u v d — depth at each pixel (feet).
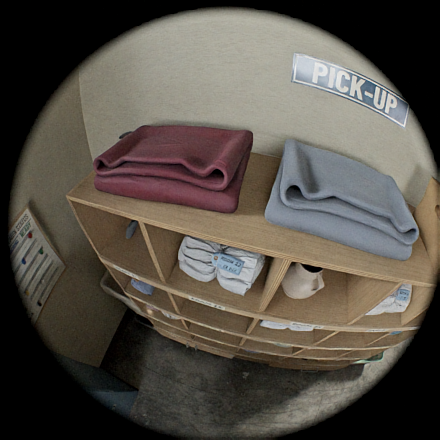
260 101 1.854
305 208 1.252
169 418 3.361
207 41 1.424
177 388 4.237
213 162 1.377
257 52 1.429
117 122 2.454
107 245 2.466
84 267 3.512
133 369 4.456
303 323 1.869
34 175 1.833
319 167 1.523
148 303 2.968
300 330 2.586
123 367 4.423
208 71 1.720
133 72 1.818
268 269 2.281
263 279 2.260
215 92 1.901
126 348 4.949
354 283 1.985
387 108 1.287
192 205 1.450
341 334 2.579
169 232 1.983
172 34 1.372
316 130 1.881
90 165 3.140
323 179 1.387
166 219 1.419
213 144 1.700
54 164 2.220
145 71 1.801
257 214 1.497
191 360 4.999
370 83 1.192
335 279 2.247
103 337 4.227
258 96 1.817
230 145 1.540
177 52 1.572
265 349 3.362
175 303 2.594
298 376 4.559
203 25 1.254
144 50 1.557
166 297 3.068
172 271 2.278
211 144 1.692
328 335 2.141
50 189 2.281
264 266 2.389
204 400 4.017
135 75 1.853
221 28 1.265
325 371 4.543
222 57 1.559
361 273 1.162
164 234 1.881
